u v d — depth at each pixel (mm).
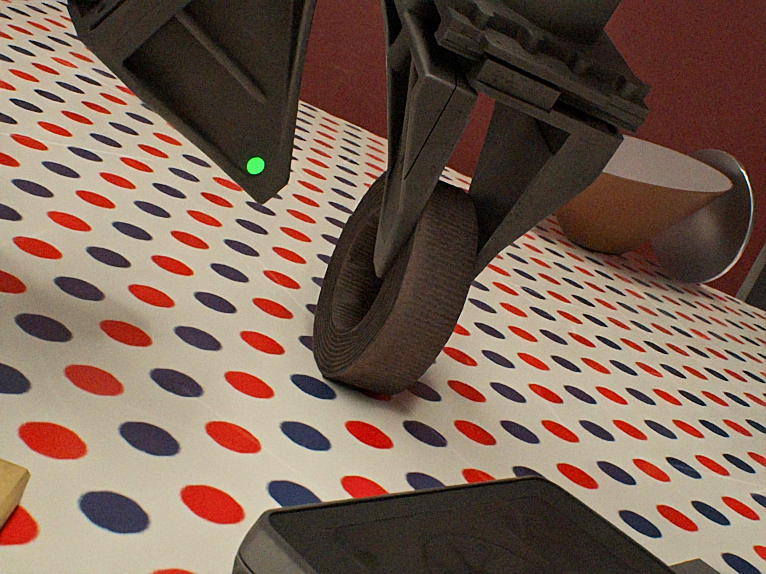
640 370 695
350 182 842
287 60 336
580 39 399
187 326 433
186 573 281
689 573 341
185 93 329
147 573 274
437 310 406
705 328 934
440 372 518
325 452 383
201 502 316
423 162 389
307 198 729
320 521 270
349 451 392
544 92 381
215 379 399
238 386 402
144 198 567
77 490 294
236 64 324
